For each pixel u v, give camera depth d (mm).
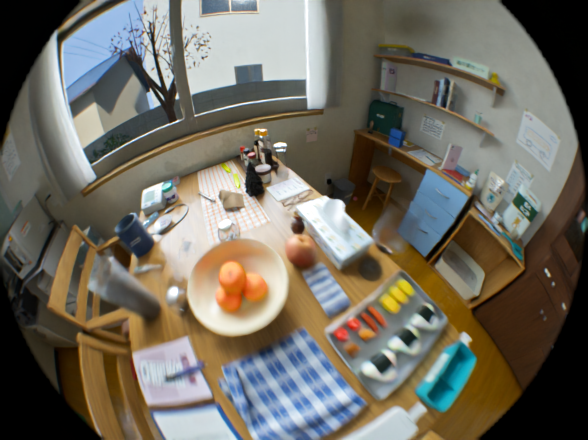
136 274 384
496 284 487
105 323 256
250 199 649
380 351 245
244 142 959
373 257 436
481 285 657
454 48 389
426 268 1043
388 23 666
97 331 246
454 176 756
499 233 470
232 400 174
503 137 408
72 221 467
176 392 155
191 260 444
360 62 918
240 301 326
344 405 150
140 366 172
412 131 1126
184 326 296
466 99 560
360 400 155
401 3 411
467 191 636
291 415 145
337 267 415
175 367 203
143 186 749
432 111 871
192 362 224
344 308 339
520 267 292
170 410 113
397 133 977
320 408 155
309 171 1374
